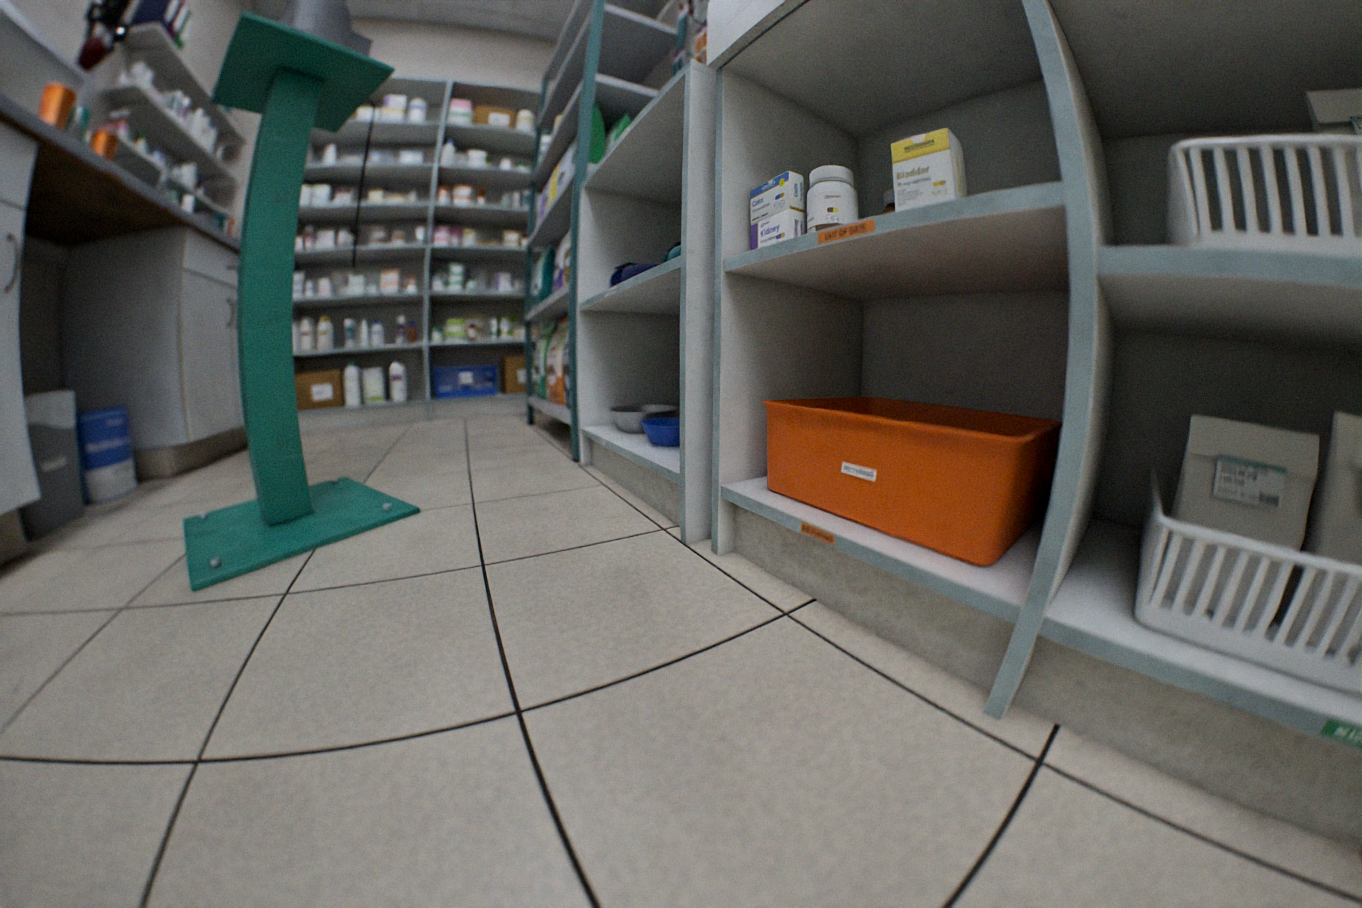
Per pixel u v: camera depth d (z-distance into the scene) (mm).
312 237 1402
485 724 258
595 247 1001
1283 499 128
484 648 351
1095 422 236
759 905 139
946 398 582
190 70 500
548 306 1351
